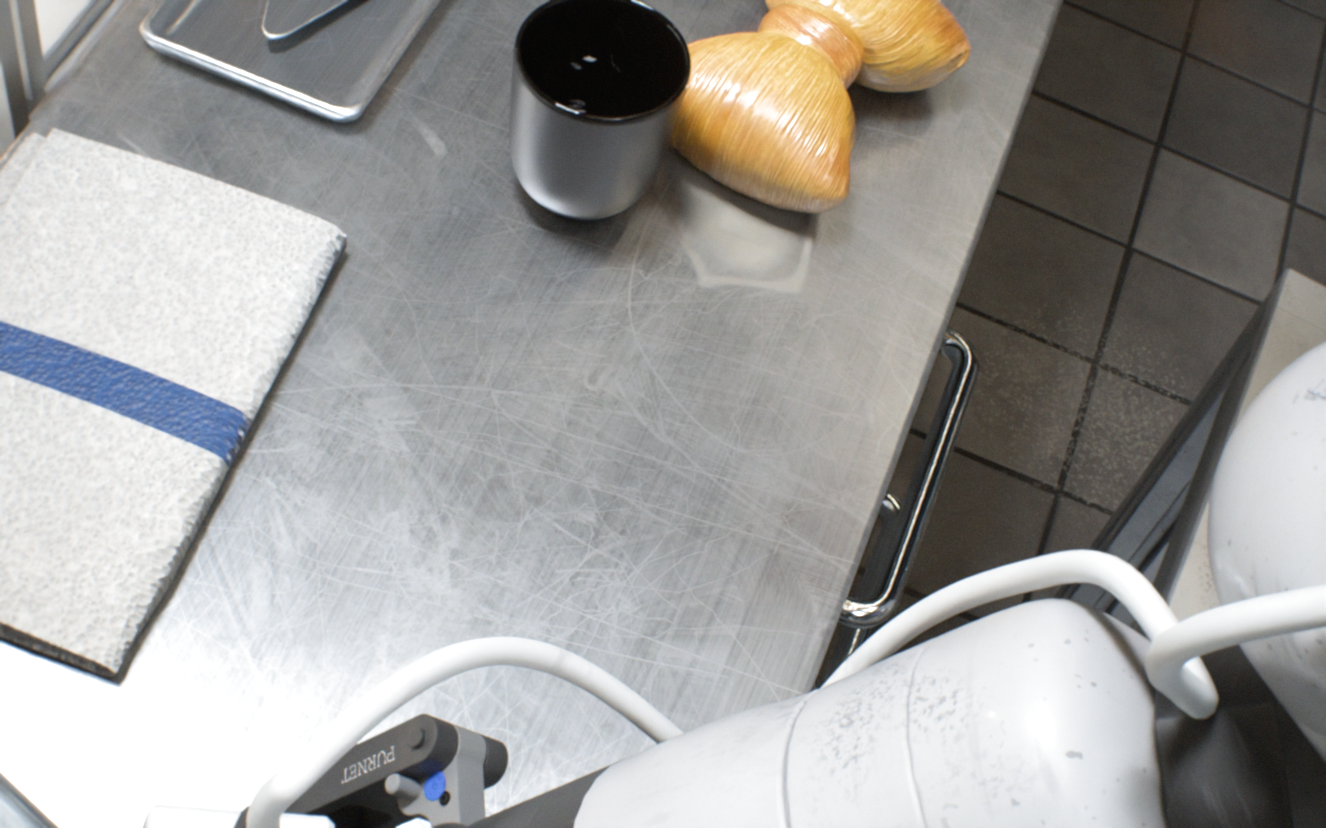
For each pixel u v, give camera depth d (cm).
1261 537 26.1
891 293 66.8
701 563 59.5
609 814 34.4
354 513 58.4
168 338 59.2
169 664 54.6
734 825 32.2
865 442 63.0
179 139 65.5
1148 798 29.4
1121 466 163.9
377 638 56.2
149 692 54.0
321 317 62.3
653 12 62.8
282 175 65.3
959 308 170.7
